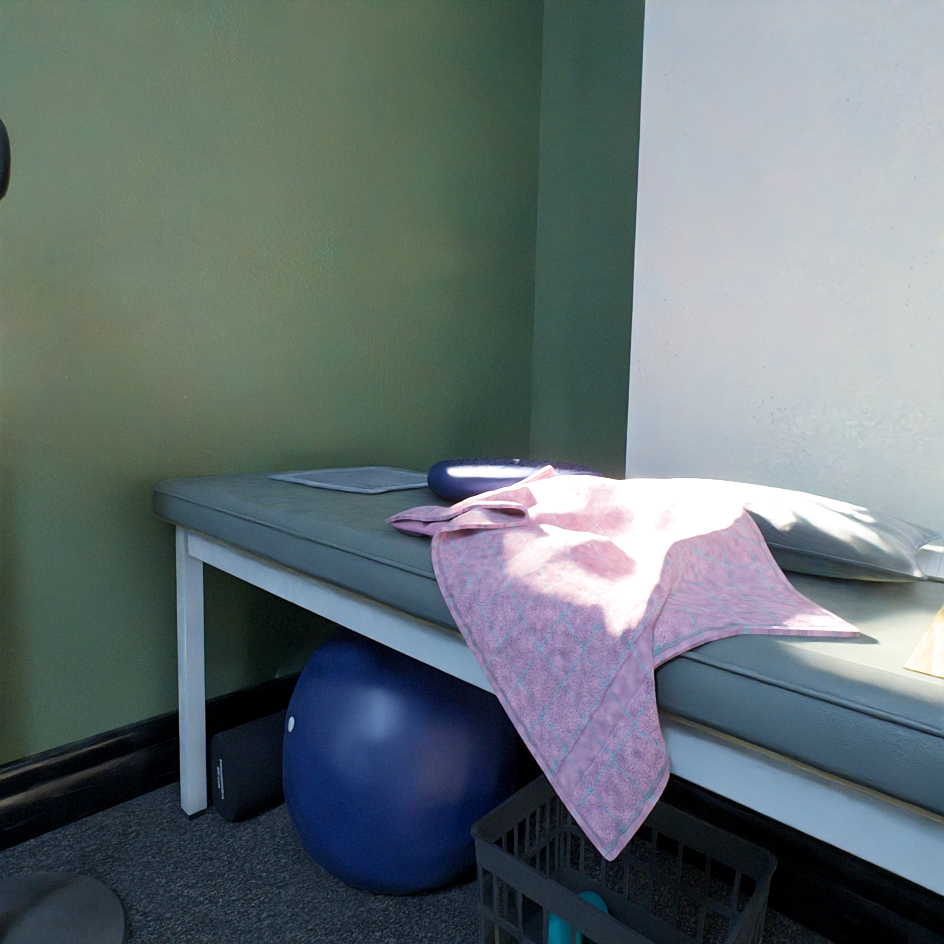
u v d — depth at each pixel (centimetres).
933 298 92.5
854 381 100.1
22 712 120.1
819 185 102.3
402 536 80.1
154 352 132.7
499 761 108.8
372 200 170.5
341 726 102.9
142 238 129.1
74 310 121.2
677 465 121.7
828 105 100.8
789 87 104.7
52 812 122.6
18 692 119.3
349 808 100.4
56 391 120.1
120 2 122.6
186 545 123.1
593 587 58.3
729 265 113.0
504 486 100.5
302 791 105.5
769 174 107.5
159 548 136.7
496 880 91.0
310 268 158.4
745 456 112.6
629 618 52.3
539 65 216.9
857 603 57.6
